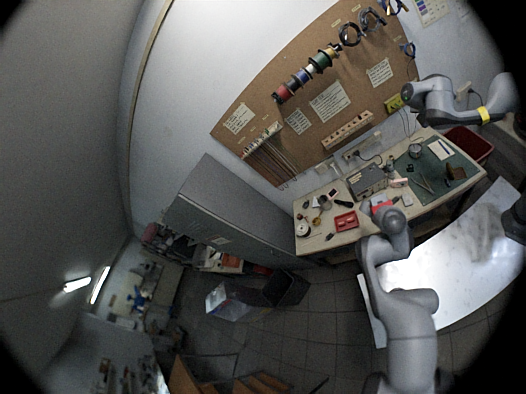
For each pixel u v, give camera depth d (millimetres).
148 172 1301
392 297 155
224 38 458
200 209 740
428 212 344
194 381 526
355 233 636
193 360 1521
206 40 467
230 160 1028
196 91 680
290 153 876
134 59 517
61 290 640
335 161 830
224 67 569
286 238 1157
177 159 1102
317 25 337
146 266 3882
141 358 1432
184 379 556
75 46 186
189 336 2096
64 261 732
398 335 87
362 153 760
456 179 235
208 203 792
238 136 852
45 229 438
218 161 1053
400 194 502
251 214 1000
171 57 531
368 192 648
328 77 500
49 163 377
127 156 1147
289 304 1159
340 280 1099
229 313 1415
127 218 2869
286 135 790
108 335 1326
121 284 3140
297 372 671
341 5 234
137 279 3434
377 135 613
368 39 301
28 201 267
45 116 243
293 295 1163
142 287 3578
